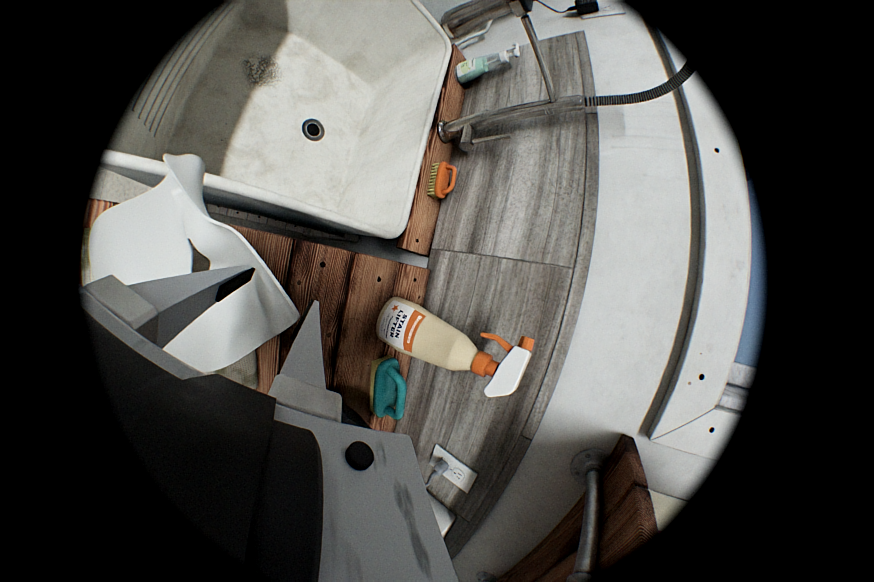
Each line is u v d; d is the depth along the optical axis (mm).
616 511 106
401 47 398
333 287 298
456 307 415
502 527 275
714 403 111
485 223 389
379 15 299
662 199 197
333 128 522
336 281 300
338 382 334
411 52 413
